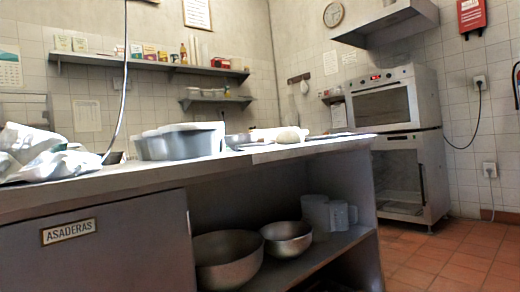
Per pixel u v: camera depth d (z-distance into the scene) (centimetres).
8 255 40.9
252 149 83.0
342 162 127.9
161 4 303.2
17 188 40.5
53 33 236.1
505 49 215.5
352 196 125.0
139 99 280.0
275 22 410.5
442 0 244.7
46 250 43.7
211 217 104.4
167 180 55.6
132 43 279.3
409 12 253.0
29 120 221.4
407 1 200.0
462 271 159.0
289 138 100.0
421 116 211.3
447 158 250.5
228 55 360.6
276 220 127.1
